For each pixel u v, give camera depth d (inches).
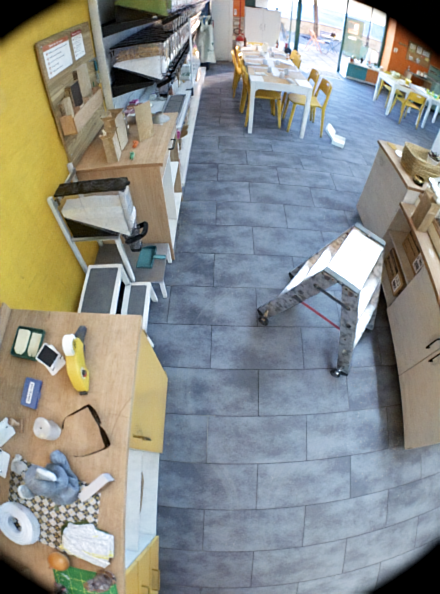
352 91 179.00
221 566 48.93
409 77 170.62
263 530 53.91
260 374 73.91
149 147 64.20
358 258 54.65
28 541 23.23
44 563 23.12
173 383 73.01
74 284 69.95
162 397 62.52
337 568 45.67
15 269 44.92
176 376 73.91
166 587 45.15
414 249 68.17
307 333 79.14
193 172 113.11
